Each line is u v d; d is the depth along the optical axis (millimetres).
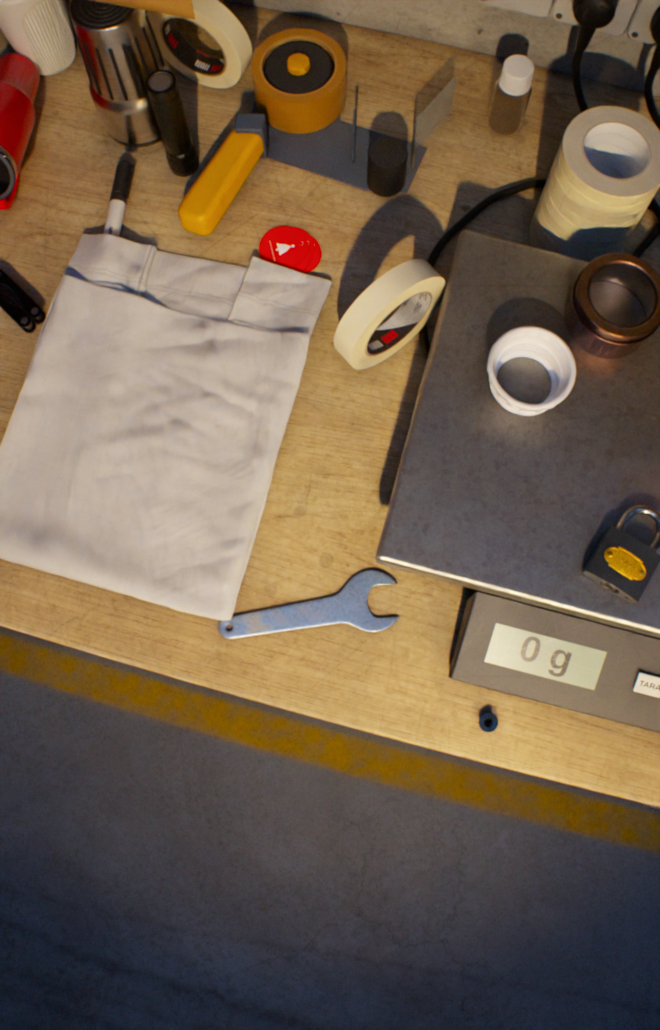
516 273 747
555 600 692
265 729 1636
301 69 829
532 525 704
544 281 745
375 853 1587
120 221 847
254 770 1621
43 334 815
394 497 711
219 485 793
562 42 848
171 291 840
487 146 872
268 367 809
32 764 1627
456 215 856
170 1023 1527
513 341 706
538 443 717
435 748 753
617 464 713
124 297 820
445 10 850
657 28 713
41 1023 1528
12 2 774
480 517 706
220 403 809
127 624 778
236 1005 1533
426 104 884
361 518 794
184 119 794
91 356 821
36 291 846
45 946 1557
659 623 687
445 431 720
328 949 1552
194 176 870
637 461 713
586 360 730
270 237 850
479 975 1538
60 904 1573
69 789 1617
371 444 808
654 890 1563
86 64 765
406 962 1545
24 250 856
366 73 893
